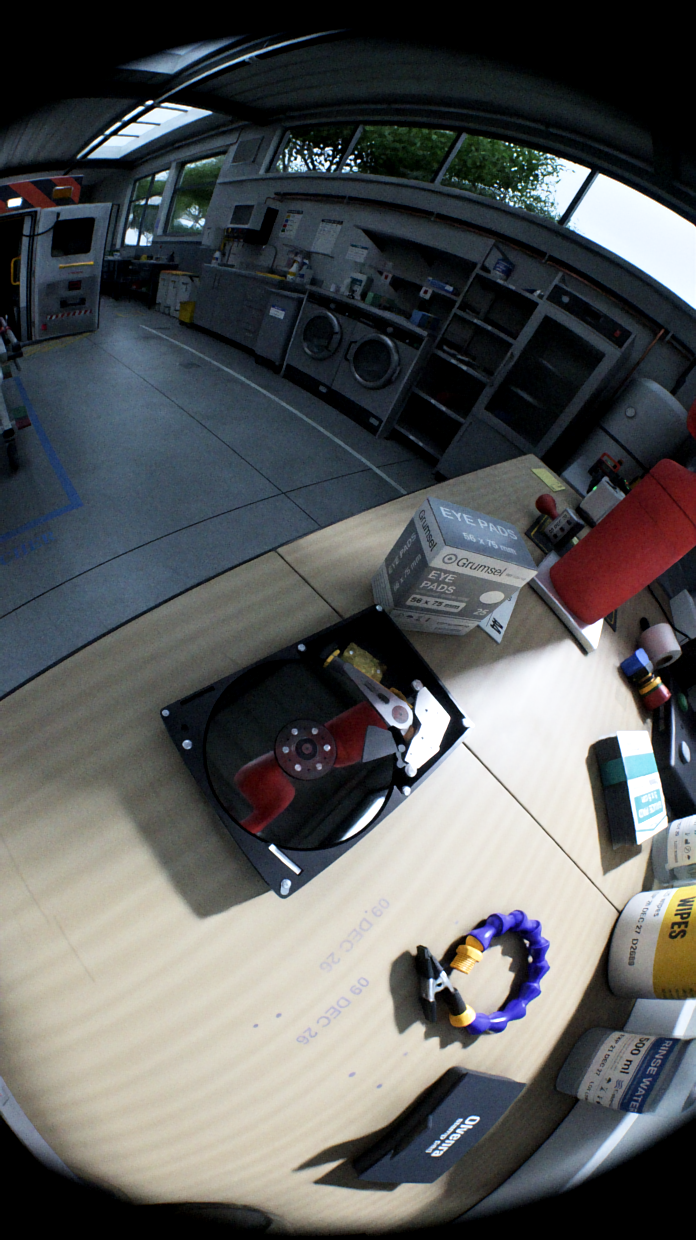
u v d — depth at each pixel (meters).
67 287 1.816
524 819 0.200
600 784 0.240
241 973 0.110
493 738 0.228
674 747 0.263
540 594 0.350
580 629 0.330
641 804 0.207
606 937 0.158
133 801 0.139
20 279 1.391
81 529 1.168
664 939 0.112
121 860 0.122
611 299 1.077
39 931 0.085
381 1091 0.076
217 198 1.989
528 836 0.194
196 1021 0.087
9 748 0.125
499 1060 0.092
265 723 0.160
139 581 1.146
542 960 0.133
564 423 1.493
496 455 1.912
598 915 0.169
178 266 3.073
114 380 1.890
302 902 0.139
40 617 0.938
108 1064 0.054
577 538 0.521
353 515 0.310
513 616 0.313
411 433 2.347
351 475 1.978
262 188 1.709
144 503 1.345
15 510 1.092
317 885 0.145
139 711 0.163
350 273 2.106
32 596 0.960
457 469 2.151
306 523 1.596
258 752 0.152
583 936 0.157
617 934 0.153
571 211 0.789
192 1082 0.062
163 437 1.642
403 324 1.729
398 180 1.180
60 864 0.109
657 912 0.138
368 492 1.930
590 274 1.061
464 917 0.153
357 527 0.301
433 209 1.304
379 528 0.311
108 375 1.917
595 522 0.604
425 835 0.176
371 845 0.165
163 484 1.442
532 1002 0.122
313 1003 0.108
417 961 0.130
